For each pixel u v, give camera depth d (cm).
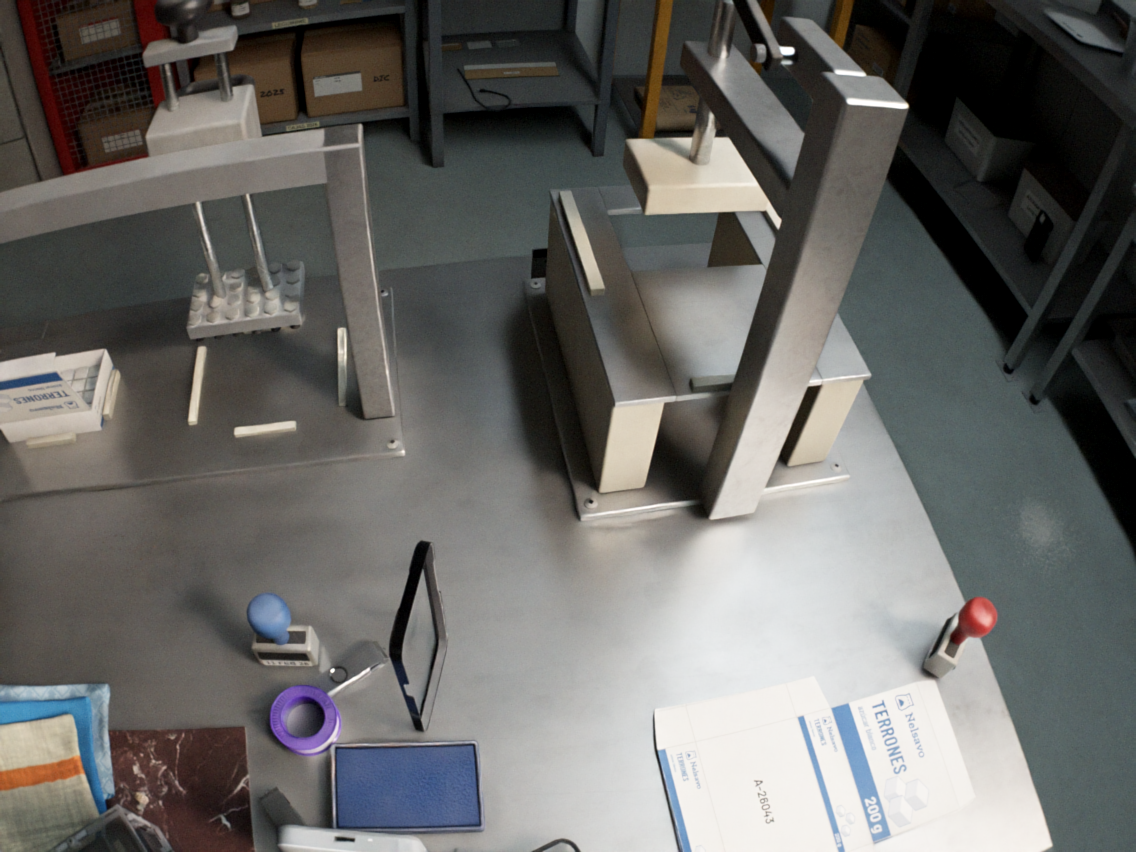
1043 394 195.3
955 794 54.5
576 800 54.8
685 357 64.2
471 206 234.5
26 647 57.1
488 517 69.7
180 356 78.0
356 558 66.3
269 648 57.0
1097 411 200.6
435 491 71.0
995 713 59.4
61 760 49.9
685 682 61.2
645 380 62.4
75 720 52.4
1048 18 167.7
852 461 75.8
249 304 67.5
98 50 202.2
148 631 59.9
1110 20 186.0
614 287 68.8
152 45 48.5
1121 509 178.7
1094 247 216.3
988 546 170.3
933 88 262.8
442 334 82.9
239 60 223.0
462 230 227.2
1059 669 150.0
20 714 51.0
